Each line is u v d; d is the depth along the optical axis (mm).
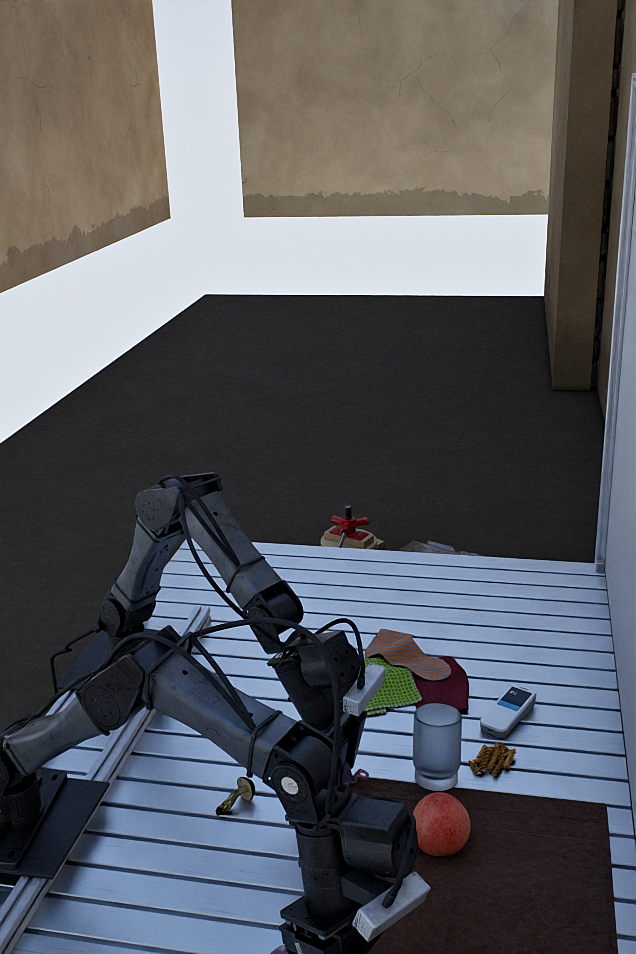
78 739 1226
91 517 4356
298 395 5894
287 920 1103
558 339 5703
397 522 4199
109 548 4062
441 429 5256
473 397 5744
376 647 1856
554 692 1710
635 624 1507
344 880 1083
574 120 5265
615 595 1851
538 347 6704
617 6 5043
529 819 1419
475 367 6312
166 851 1391
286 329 7416
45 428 5493
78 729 1217
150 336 7360
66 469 4904
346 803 1087
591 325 5640
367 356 6642
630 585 1603
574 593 2025
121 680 1137
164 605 2038
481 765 1523
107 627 1723
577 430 5170
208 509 1481
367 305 8075
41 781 1464
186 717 1114
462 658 1826
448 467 4755
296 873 1344
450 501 4383
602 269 5523
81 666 1769
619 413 1948
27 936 1261
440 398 5748
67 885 1338
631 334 1783
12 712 3028
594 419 5320
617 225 4998
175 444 5183
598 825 1403
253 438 5227
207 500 1488
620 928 1240
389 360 6532
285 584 1462
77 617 3550
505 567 2140
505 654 1825
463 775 1518
